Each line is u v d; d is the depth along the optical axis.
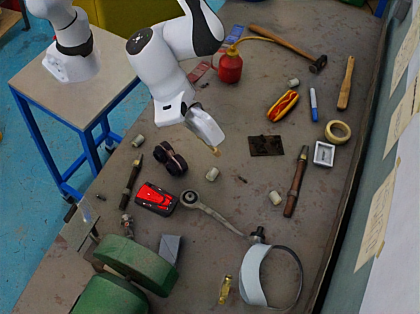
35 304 0.874
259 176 1.132
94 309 0.701
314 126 1.248
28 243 1.847
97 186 1.081
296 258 0.977
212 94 1.299
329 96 1.328
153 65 0.794
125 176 1.105
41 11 0.982
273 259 0.991
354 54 1.467
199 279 0.951
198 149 1.172
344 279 0.803
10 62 2.571
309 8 1.620
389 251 0.593
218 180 1.117
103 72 1.310
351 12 1.633
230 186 1.108
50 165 1.688
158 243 0.999
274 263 0.985
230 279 0.896
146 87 2.486
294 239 1.026
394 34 1.380
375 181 0.898
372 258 0.670
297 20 1.562
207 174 1.101
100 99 1.241
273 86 1.337
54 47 1.239
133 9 2.341
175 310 0.902
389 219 0.667
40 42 2.698
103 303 0.709
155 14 2.546
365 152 1.180
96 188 1.077
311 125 1.250
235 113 1.259
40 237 1.873
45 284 0.908
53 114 1.225
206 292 0.933
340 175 1.148
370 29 1.574
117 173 1.109
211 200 1.079
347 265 0.833
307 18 1.576
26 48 2.658
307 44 1.478
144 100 2.424
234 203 1.078
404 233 0.557
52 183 2.056
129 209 1.048
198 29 0.805
